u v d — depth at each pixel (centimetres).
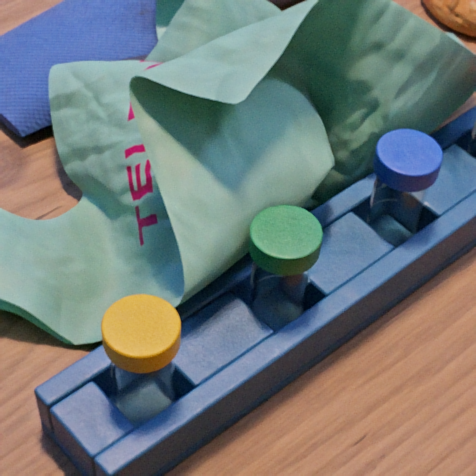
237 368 45.9
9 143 59.4
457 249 53.8
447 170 54.7
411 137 49.9
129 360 41.3
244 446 47.2
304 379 49.7
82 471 45.3
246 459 46.7
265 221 46.0
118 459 42.7
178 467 46.3
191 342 46.9
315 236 45.5
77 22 63.9
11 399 48.3
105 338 41.5
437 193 53.6
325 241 51.1
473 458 47.1
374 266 50.1
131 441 43.3
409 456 47.1
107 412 44.3
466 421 48.4
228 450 47.0
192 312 48.0
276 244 45.1
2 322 51.2
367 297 49.2
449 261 54.1
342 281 49.6
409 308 52.8
